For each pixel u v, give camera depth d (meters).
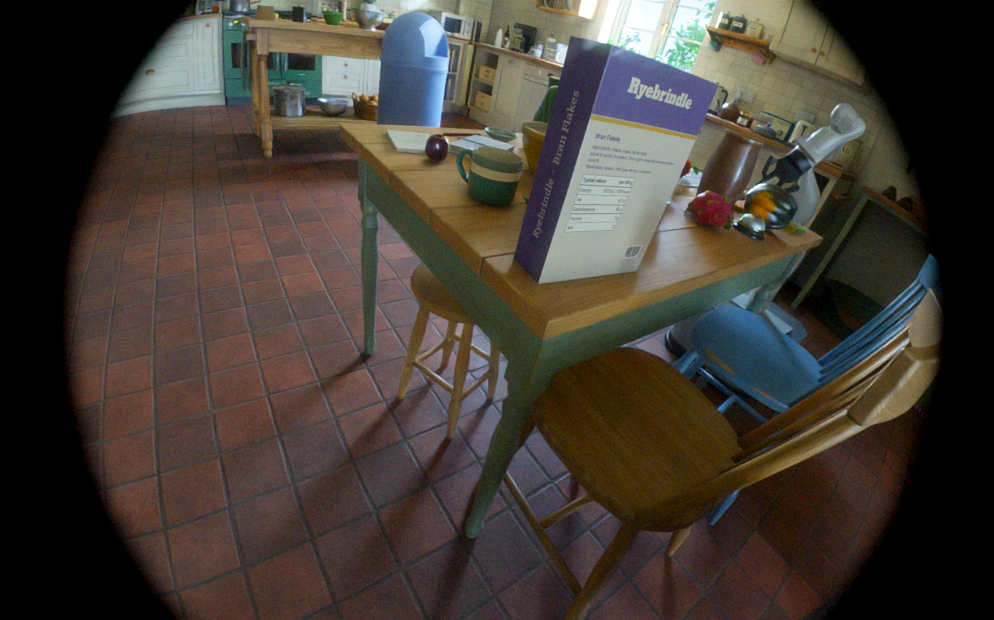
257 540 0.816
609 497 0.604
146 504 0.791
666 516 0.523
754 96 2.809
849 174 2.233
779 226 0.963
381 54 2.394
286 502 0.902
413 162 0.774
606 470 0.642
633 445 0.696
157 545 0.730
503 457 0.702
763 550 1.052
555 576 0.906
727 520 1.118
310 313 1.455
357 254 1.849
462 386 1.052
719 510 1.067
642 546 1.009
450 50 4.539
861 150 2.302
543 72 3.796
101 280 1.315
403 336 1.467
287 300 1.483
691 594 0.921
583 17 3.801
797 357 1.079
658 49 3.517
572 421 0.712
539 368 0.555
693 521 0.602
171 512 0.800
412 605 0.793
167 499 0.819
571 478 1.138
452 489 1.034
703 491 0.459
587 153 0.403
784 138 2.506
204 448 0.949
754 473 0.393
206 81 3.303
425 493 1.009
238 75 3.416
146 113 3.064
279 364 1.232
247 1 3.105
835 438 0.315
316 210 2.118
